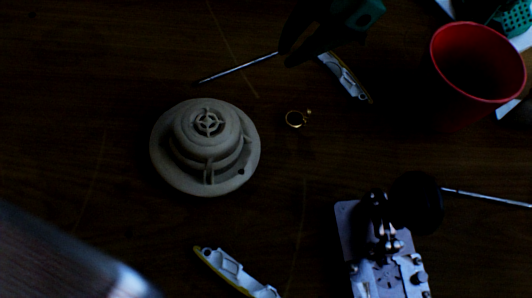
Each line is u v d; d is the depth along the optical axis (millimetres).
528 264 517
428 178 388
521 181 564
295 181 524
